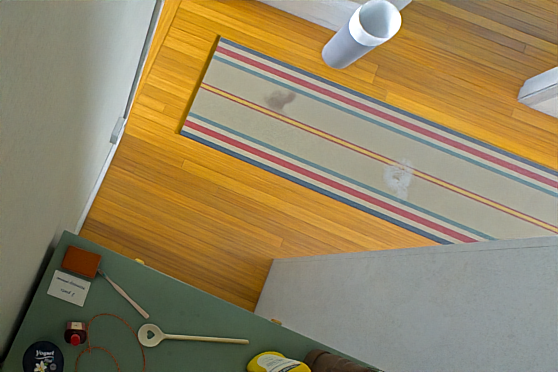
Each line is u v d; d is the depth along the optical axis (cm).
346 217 177.5
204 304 88.6
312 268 142.4
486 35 190.1
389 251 109.5
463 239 175.5
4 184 33.4
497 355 72.4
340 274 125.7
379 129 182.9
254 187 179.6
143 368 86.4
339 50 177.2
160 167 181.0
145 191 179.4
